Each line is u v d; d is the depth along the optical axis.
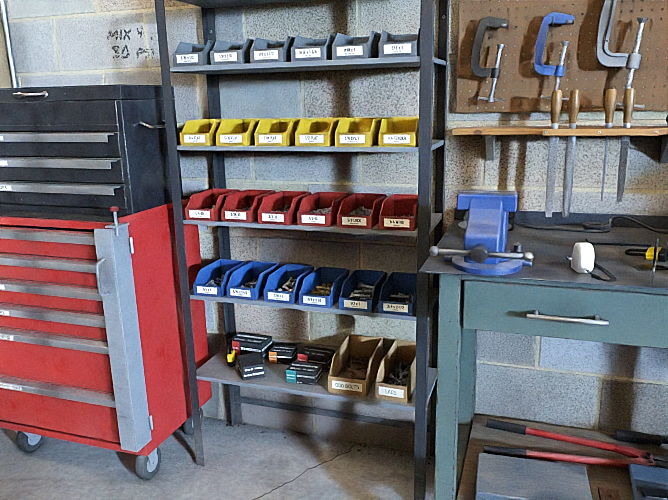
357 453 2.217
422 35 1.554
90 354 1.930
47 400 2.046
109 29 2.193
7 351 2.050
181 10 2.083
